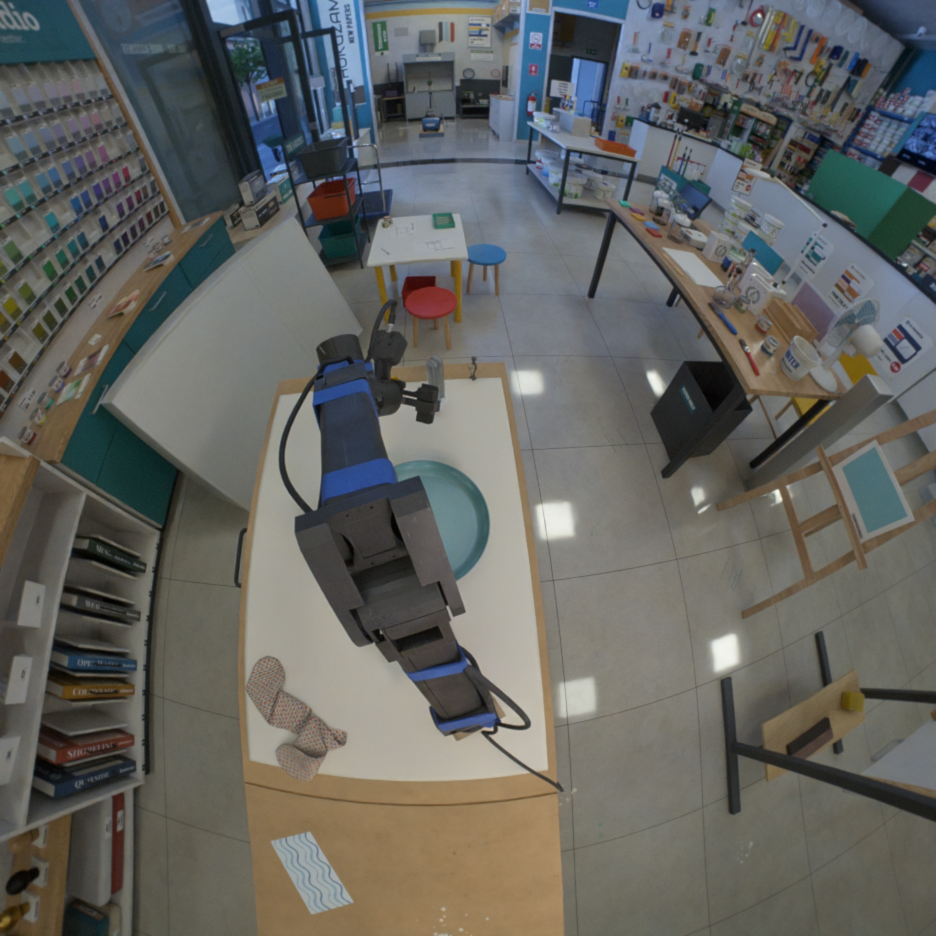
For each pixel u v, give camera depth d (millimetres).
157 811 746
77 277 916
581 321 2091
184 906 550
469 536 629
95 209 912
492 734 428
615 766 965
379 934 261
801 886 522
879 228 1863
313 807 385
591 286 2140
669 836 764
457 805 402
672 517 1471
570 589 1339
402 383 539
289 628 548
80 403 840
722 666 1118
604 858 753
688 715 1034
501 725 394
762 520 1438
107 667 838
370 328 2053
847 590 1186
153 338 1021
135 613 1089
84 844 507
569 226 2816
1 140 437
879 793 324
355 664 524
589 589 1336
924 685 820
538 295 2213
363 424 294
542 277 2327
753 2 1890
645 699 1096
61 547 763
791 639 1120
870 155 3056
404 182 3467
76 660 705
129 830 638
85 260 955
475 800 407
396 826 378
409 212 2935
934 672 836
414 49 5006
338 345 441
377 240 1747
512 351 1945
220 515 1480
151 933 460
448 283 2272
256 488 679
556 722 1082
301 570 601
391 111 6572
